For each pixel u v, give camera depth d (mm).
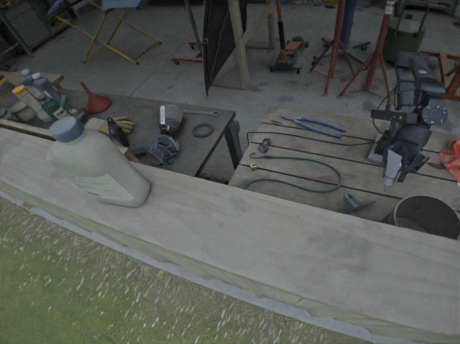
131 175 448
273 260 398
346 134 974
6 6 3515
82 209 512
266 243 416
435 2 3046
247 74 2459
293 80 2553
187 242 437
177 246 435
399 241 384
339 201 813
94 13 4946
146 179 503
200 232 445
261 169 944
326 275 372
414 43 2158
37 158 630
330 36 2989
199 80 2791
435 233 660
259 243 418
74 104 1385
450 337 567
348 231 408
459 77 1795
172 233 451
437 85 605
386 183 698
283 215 442
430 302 323
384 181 702
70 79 3293
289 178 892
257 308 1388
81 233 1836
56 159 364
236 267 400
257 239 423
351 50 2540
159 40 3569
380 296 341
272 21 2684
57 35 4518
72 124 329
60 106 1149
